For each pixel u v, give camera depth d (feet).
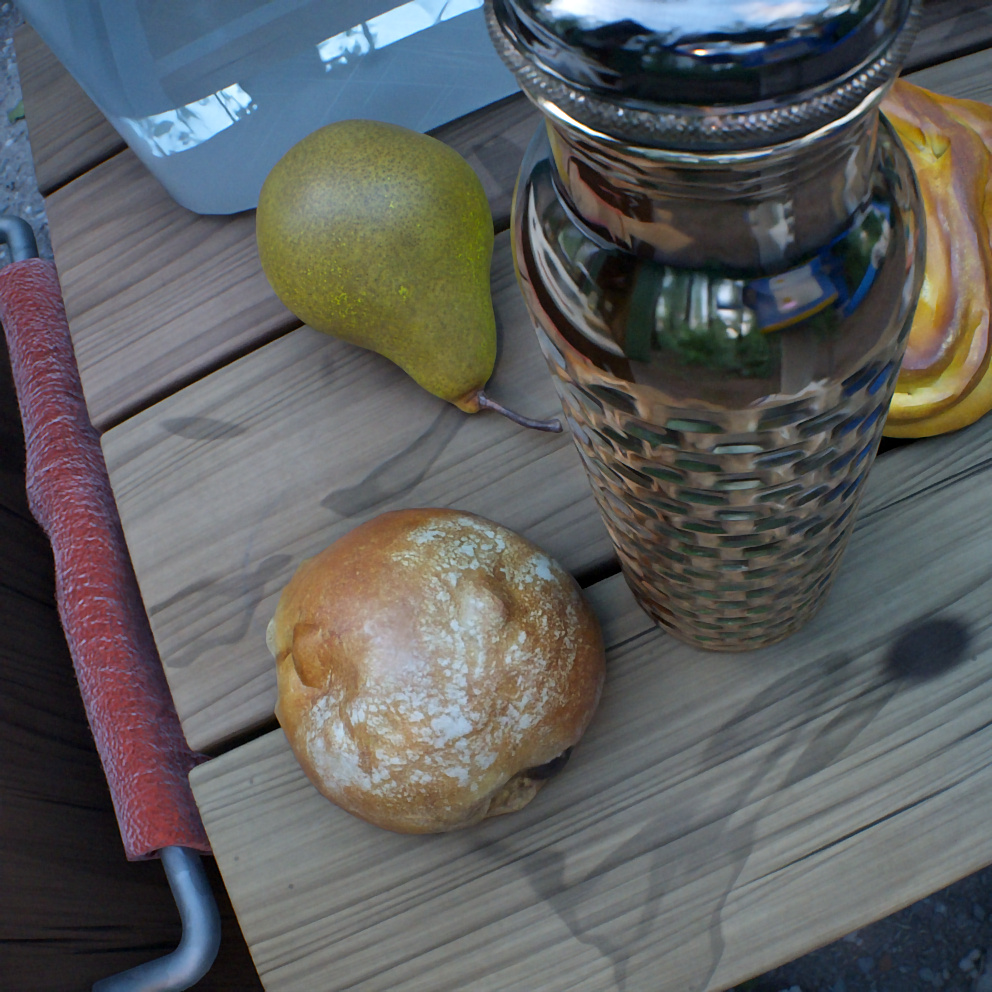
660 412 0.587
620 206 0.472
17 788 1.434
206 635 1.262
